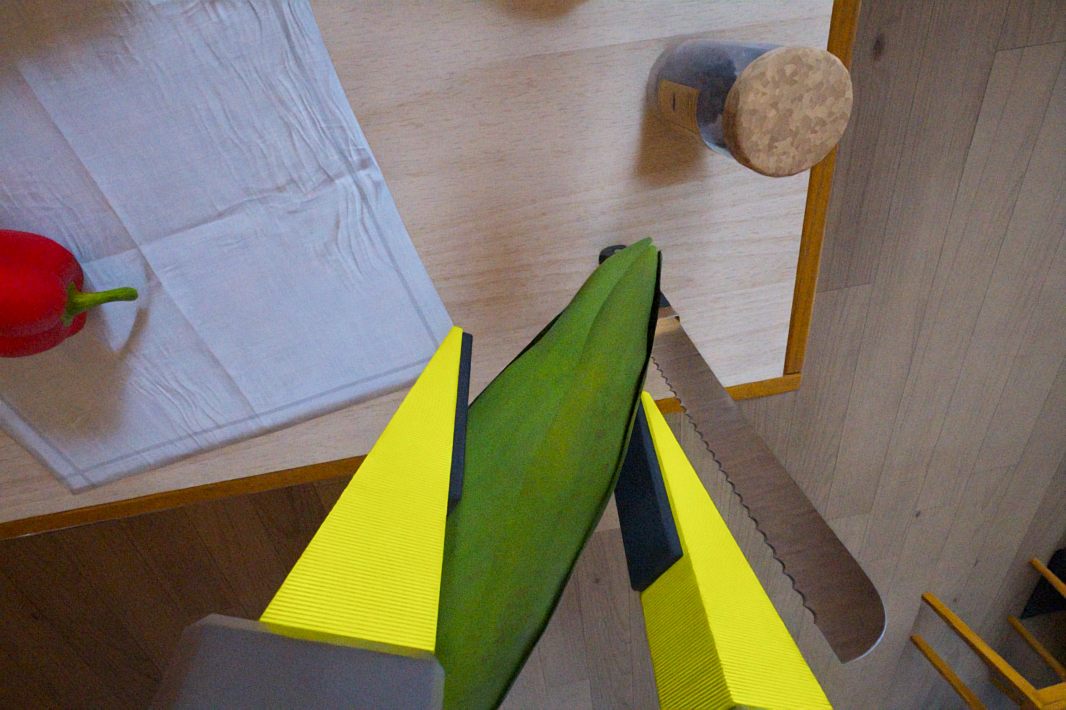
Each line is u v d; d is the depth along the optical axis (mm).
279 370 451
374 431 494
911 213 1331
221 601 1624
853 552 1960
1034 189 1348
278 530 1524
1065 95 1242
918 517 1916
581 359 80
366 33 347
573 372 79
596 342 80
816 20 382
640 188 421
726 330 497
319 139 372
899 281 1422
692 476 89
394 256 418
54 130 347
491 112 380
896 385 1598
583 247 438
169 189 373
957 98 1209
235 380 449
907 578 2089
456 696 90
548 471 81
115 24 326
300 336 439
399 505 62
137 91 343
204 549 1518
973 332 1542
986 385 1651
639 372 82
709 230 447
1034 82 1216
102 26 325
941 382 1618
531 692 2094
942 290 1456
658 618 77
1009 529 2030
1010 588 2231
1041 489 1940
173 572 1542
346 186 389
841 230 1325
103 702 1765
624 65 378
